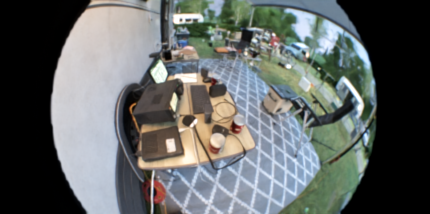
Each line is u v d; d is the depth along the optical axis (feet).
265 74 9.423
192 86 2.511
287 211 1.806
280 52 17.613
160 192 2.178
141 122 1.565
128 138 1.865
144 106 1.490
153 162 1.229
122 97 1.510
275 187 2.711
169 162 1.285
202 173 3.094
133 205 0.826
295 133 4.621
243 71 9.029
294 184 2.649
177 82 1.910
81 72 0.377
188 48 5.347
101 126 0.874
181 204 2.204
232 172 3.202
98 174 0.489
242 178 3.049
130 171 1.302
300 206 1.765
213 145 1.276
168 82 1.910
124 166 1.179
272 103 5.127
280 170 3.209
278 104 4.734
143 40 2.466
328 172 2.501
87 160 0.384
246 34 7.806
